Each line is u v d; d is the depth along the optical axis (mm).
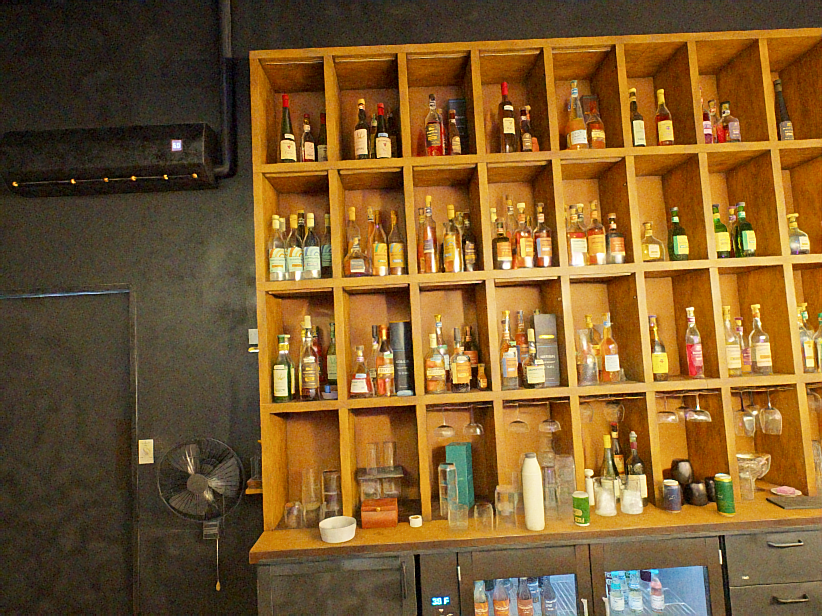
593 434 2615
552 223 2420
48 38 2769
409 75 2613
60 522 2641
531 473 2082
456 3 2828
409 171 2362
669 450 2616
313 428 2591
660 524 2060
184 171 2554
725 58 2613
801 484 2322
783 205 2382
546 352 2415
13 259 2673
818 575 2059
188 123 2591
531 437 2608
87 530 2641
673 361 2652
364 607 2022
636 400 2402
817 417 2641
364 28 2806
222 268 2690
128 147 2527
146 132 2553
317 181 2516
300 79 2595
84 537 2638
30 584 2615
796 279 2697
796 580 2056
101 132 2554
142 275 2679
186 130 2558
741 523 2049
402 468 2584
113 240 2691
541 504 2079
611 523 2099
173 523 2586
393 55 2424
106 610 2612
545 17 2831
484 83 2736
